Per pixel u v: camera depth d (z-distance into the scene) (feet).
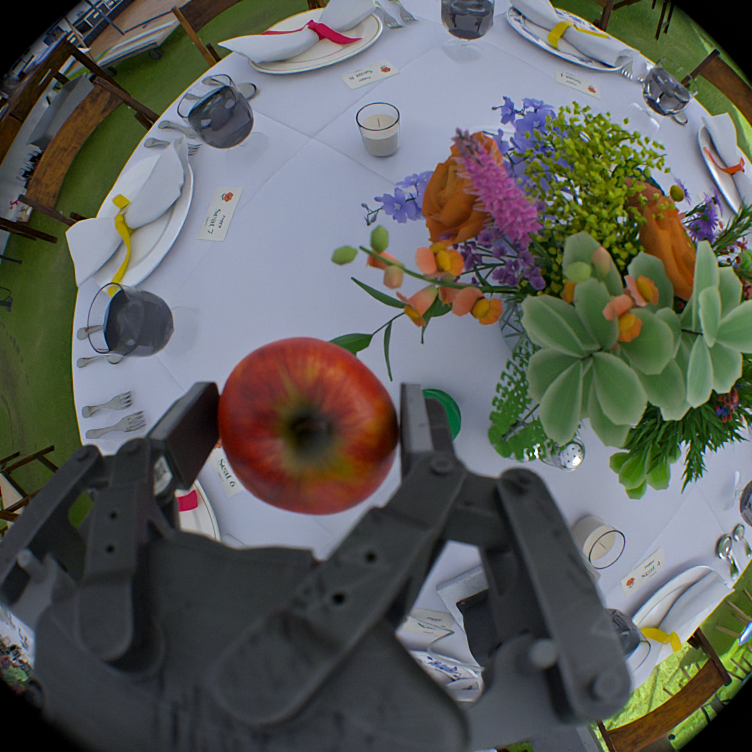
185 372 1.341
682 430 0.656
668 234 0.346
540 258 0.529
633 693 3.182
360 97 1.247
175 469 0.292
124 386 1.391
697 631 1.564
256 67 1.241
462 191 0.486
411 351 1.231
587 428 1.153
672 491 1.091
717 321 0.281
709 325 0.270
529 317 0.440
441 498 0.217
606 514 1.138
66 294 4.427
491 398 1.199
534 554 0.170
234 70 1.335
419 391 0.347
